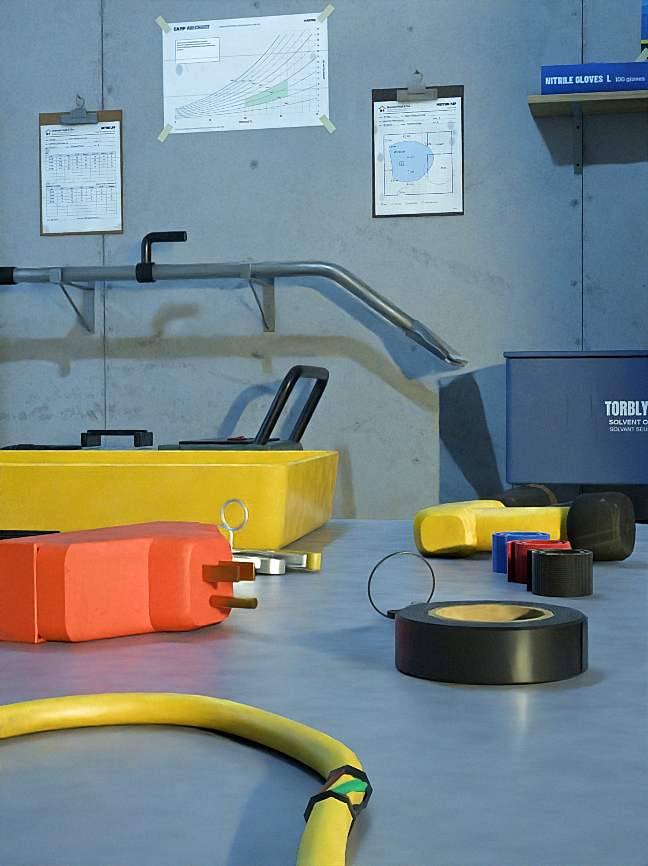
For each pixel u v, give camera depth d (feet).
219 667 1.661
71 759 1.236
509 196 11.624
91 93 12.323
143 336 12.282
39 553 1.827
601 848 0.984
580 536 2.666
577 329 11.539
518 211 11.612
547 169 11.557
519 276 11.623
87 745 1.287
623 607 2.127
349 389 11.929
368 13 11.821
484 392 11.703
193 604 1.898
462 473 11.755
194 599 1.900
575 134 11.483
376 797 1.113
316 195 11.946
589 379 9.720
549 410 9.779
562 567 2.237
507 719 1.384
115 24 12.266
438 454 11.792
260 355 12.077
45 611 1.822
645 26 11.367
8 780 1.169
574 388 9.741
